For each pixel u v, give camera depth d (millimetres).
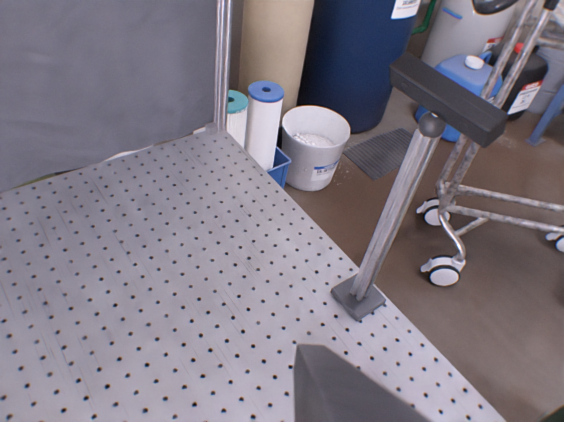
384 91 2082
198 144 898
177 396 556
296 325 645
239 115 1365
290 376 592
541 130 2295
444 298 1595
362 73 1958
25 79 665
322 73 2021
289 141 1744
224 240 736
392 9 1771
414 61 458
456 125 434
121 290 649
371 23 1803
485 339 1500
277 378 588
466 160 1382
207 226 752
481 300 1610
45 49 649
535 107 2562
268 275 699
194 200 790
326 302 679
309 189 1877
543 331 1551
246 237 747
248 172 859
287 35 1676
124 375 566
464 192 1608
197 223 754
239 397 565
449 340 1480
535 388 1400
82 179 791
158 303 651
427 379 613
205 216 767
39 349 575
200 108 900
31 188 762
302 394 90
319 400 67
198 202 788
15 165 739
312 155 1730
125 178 806
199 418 542
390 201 543
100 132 790
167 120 865
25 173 760
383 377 607
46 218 722
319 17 1908
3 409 522
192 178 828
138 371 571
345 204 1864
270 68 1762
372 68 1947
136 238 717
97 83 733
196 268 691
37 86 679
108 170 815
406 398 591
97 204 755
